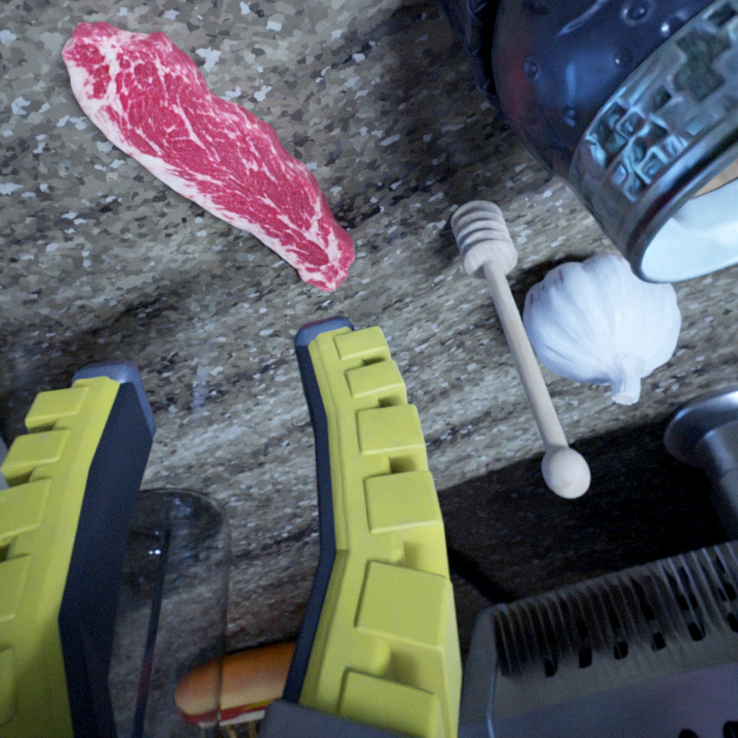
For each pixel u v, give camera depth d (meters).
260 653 0.518
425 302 0.315
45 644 0.108
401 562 0.110
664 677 0.267
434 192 0.274
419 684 0.103
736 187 0.181
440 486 0.414
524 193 0.277
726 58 0.120
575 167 0.150
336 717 0.093
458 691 0.112
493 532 0.450
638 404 0.371
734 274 0.312
